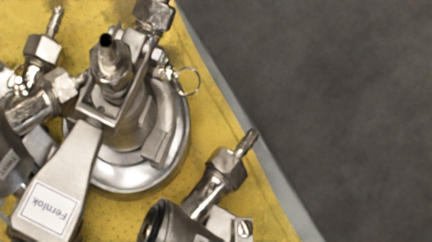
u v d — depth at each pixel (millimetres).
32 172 818
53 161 738
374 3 1882
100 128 757
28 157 802
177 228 792
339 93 1848
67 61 892
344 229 1797
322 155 1824
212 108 881
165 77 814
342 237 1794
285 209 866
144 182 852
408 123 1835
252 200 865
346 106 1842
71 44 896
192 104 883
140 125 806
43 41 860
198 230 804
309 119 1838
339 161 1822
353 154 1824
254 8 1882
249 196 865
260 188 867
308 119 1838
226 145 875
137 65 787
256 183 868
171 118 831
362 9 1880
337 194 1810
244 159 872
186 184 869
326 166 1820
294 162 1822
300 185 1814
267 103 1845
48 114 806
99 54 733
